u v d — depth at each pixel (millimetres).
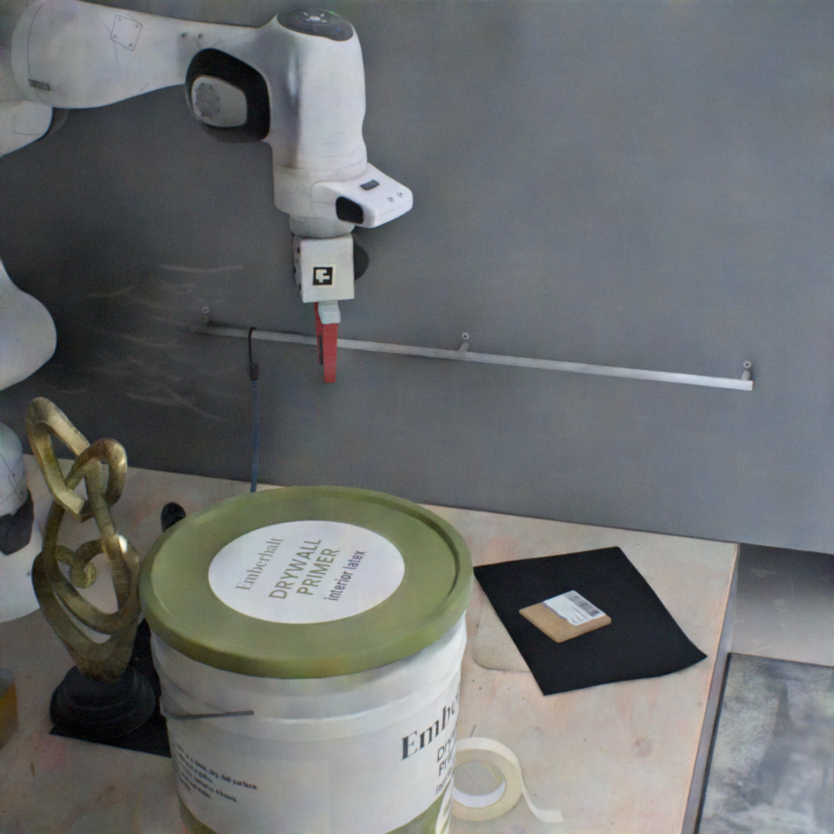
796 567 2295
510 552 2252
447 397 2291
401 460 2354
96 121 2252
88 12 1682
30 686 1988
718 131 2034
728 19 1973
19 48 1685
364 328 2279
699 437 2217
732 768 2060
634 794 1800
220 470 2444
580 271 2160
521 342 2226
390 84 2119
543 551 2254
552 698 1957
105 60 1683
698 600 2142
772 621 2342
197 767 1504
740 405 2181
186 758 1516
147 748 1877
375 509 1624
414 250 2209
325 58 1501
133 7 2167
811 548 2243
